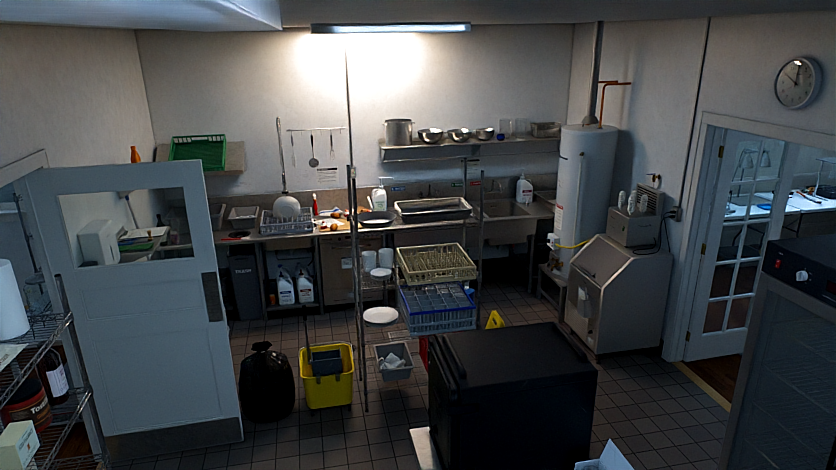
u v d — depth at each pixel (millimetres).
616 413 4178
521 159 6342
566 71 6093
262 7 566
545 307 5805
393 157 6034
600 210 5191
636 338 4751
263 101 5570
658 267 4541
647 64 4753
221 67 5386
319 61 5547
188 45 5264
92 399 2411
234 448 3889
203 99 5452
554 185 6505
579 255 5010
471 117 6056
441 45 5731
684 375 4623
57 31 3468
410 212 4057
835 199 6736
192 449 3886
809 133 3266
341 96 5705
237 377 4701
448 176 6236
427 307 4124
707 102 4090
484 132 5891
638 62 4876
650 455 3759
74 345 2307
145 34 5161
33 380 2152
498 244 5894
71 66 3636
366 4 1683
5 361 1872
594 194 5116
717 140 4149
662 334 4871
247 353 5055
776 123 3510
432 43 5706
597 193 5116
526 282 6394
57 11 288
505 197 6432
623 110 5167
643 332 4743
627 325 4683
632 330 4712
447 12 2421
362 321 3966
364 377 4131
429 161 6131
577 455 2385
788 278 2533
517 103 6106
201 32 5248
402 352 4568
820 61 3178
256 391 3994
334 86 5658
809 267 2420
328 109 5724
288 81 5553
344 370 4531
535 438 2304
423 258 4300
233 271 5425
